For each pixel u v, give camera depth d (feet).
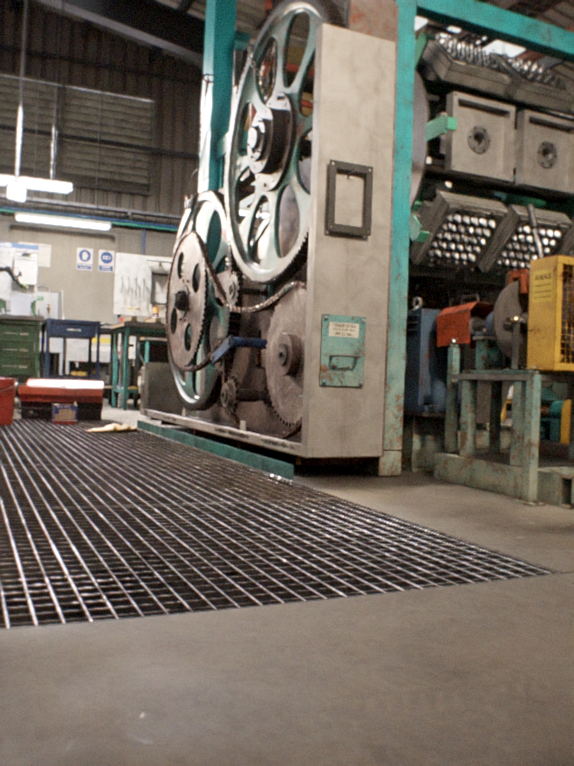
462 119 10.455
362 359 8.806
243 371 13.444
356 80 8.720
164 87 35.143
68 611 3.547
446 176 12.328
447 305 14.567
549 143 11.101
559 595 4.105
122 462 9.659
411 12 9.218
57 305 32.394
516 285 8.345
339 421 8.720
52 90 33.075
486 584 4.301
